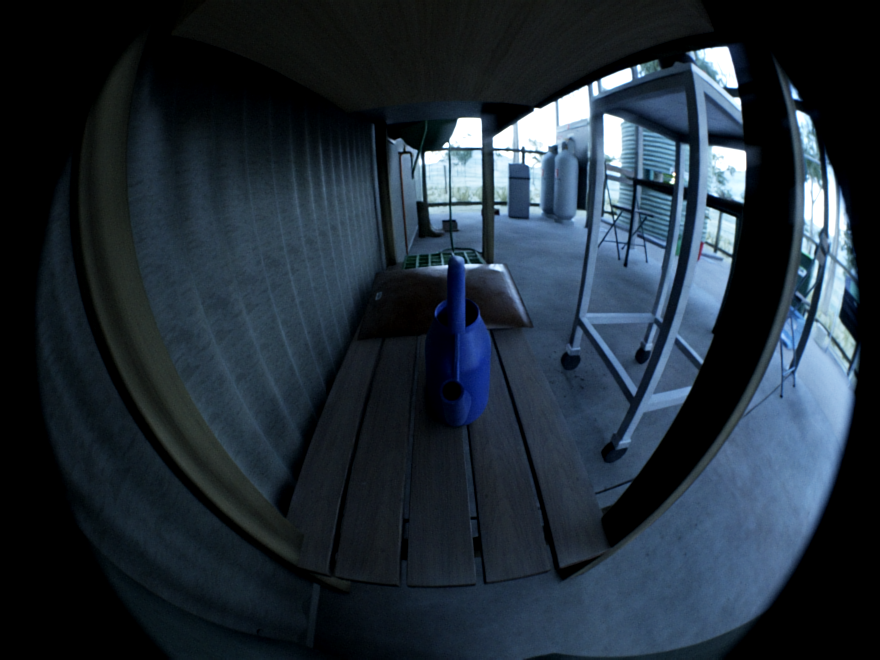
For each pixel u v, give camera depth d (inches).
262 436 12.35
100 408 2.22
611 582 11.71
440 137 48.69
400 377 21.65
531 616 11.20
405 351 24.75
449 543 10.60
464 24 6.44
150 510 3.40
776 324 2.57
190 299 7.49
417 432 16.85
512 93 15.42
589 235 25.69
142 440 4.08
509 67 10.72
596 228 24.84
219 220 9.06
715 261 101.76
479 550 10.93
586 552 9.05
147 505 3.34
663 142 91.08
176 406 4.66
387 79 12.18
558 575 13.63
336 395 19.87
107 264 2.05
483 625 11.14
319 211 21.83
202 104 5.41
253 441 11.21
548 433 16.01
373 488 13.30
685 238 11.46
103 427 2.22
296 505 11.76
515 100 17.12
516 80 12.67
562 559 9.08
